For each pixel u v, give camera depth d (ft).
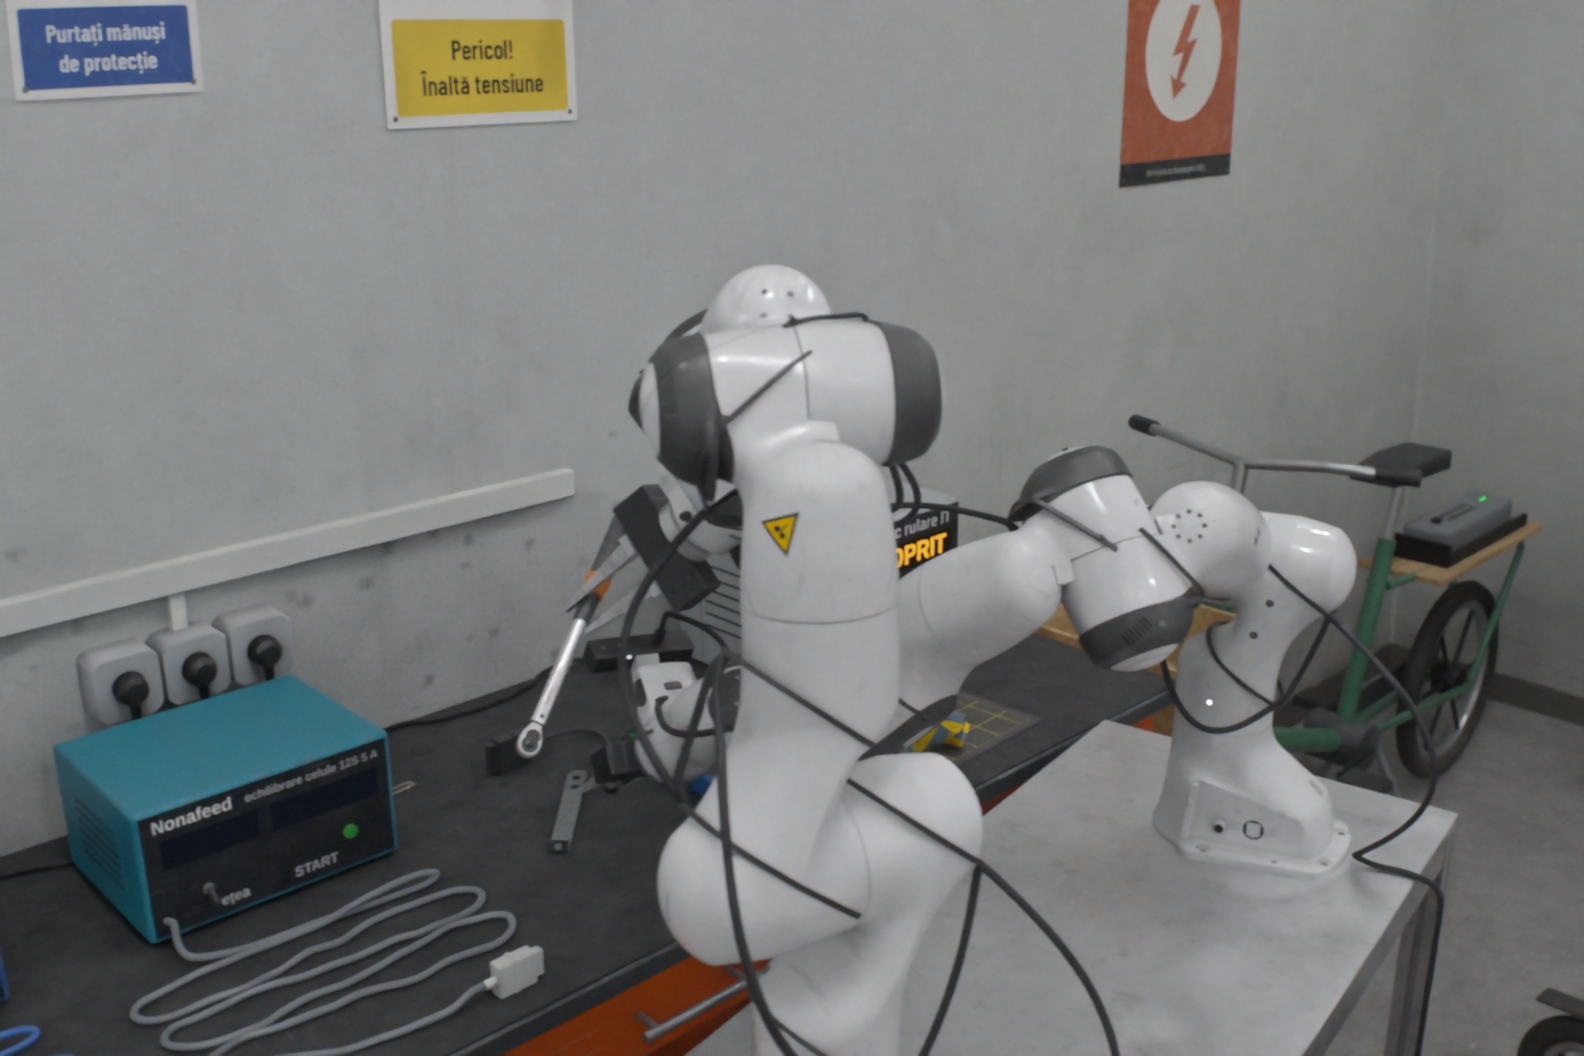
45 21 5.484
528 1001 5.064
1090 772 6.418
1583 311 12.941
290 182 6.283
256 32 6.056
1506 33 12.920
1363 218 12.764
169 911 5.345
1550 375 13.258
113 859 5.434
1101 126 10.007
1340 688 14.261
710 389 3.423
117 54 5.691
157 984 5.142
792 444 3.398
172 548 6.249
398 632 7.076
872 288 8.813
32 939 5.386
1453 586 12.232
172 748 5.689
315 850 5.711
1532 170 13.009
